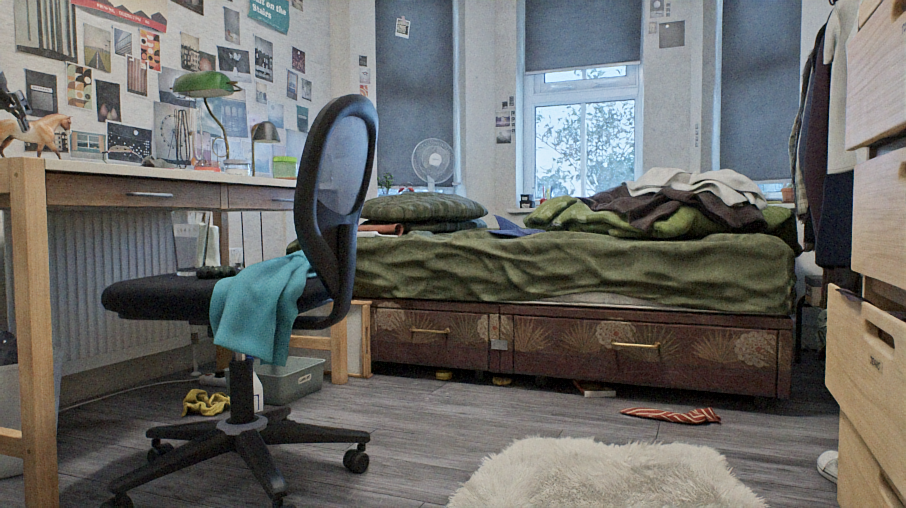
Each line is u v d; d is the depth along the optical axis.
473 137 3.905
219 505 1.369
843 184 2.054
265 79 3.075
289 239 3.244
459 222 3.228
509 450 1.553
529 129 4.052
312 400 2.159
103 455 1.665
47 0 2.060
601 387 2.229
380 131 3.772
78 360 2.034
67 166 1.335
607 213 2.319
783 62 3.112
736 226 2.211
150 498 1.406
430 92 3.896
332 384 2.366
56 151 1.628
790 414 1.972
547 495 1.314
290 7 3.252
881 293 1.127
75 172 1.391
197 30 2.666
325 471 1.550
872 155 1.182
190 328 2.658
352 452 1.542
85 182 1.412
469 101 3.881
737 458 1.616
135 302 1.262
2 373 1.485
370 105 1.403
